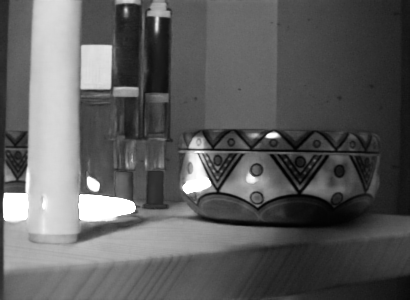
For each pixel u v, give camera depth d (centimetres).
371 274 35.1
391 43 60.8
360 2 62.5
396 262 36.4
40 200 29.9
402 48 59.9
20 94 86.8
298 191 37.8
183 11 69.0
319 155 37.9
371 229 38.3
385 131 61.1
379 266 35.5
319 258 32.7
